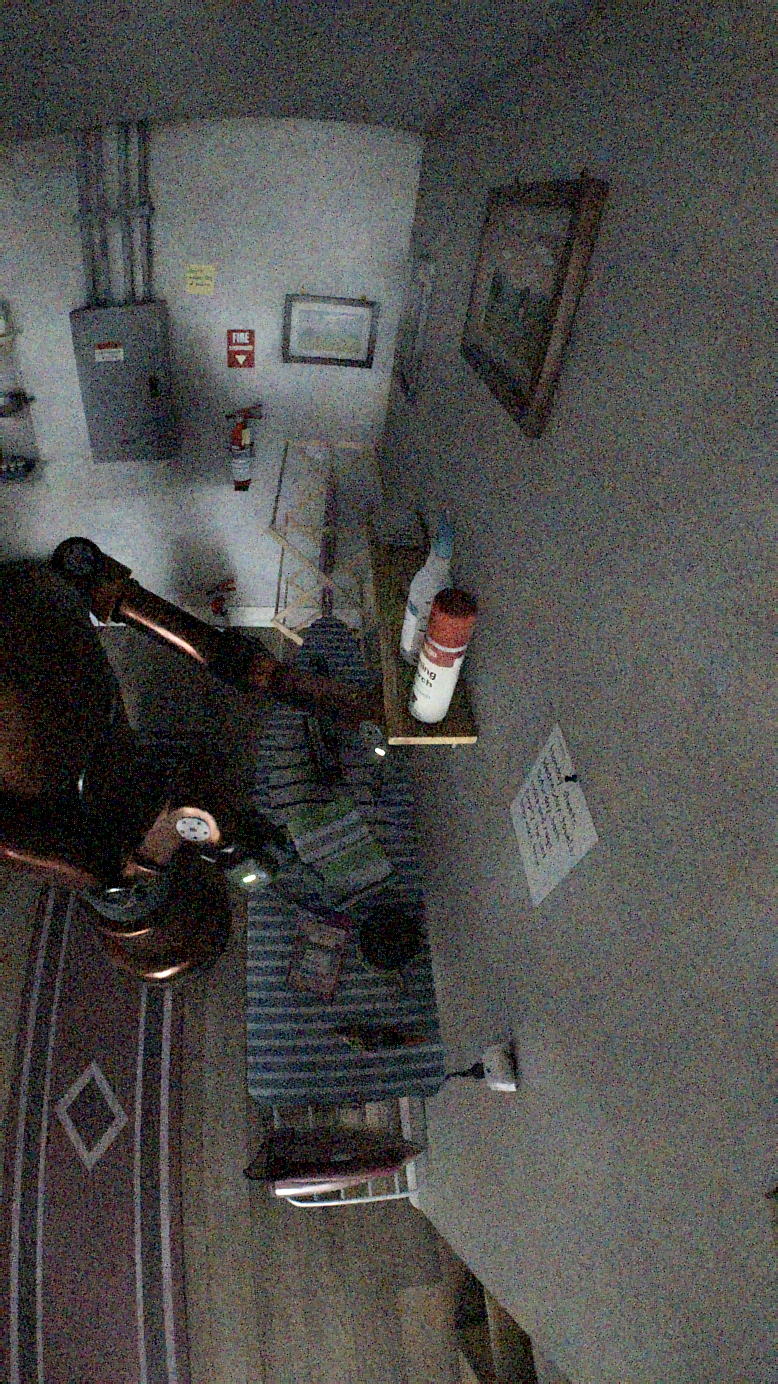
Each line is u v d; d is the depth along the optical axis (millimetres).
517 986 604
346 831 1073
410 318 1384
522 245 552
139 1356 668
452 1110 845
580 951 459
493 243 657
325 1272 968
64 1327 662
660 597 364
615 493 420
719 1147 227
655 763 369
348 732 1265
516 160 546
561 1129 437
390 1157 600
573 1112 421
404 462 1509
